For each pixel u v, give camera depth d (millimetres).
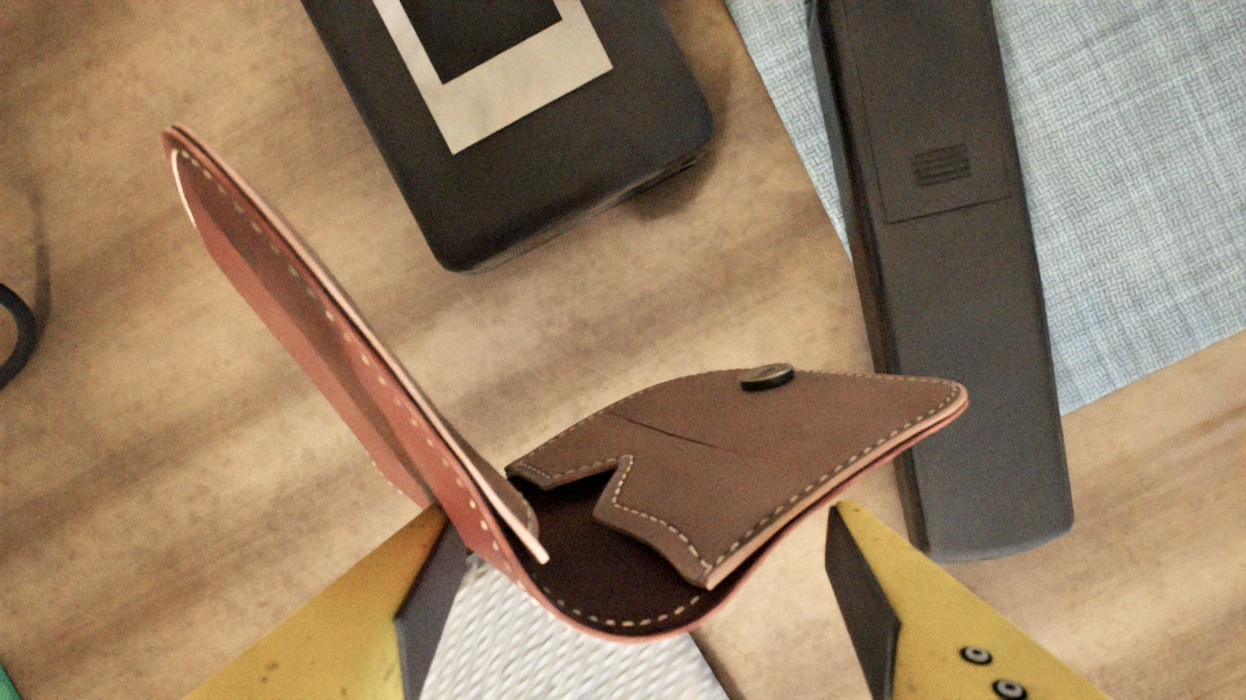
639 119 215
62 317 268
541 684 269
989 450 237
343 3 215
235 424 269
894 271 230
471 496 106
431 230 221
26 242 266
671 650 266
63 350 269
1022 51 246
